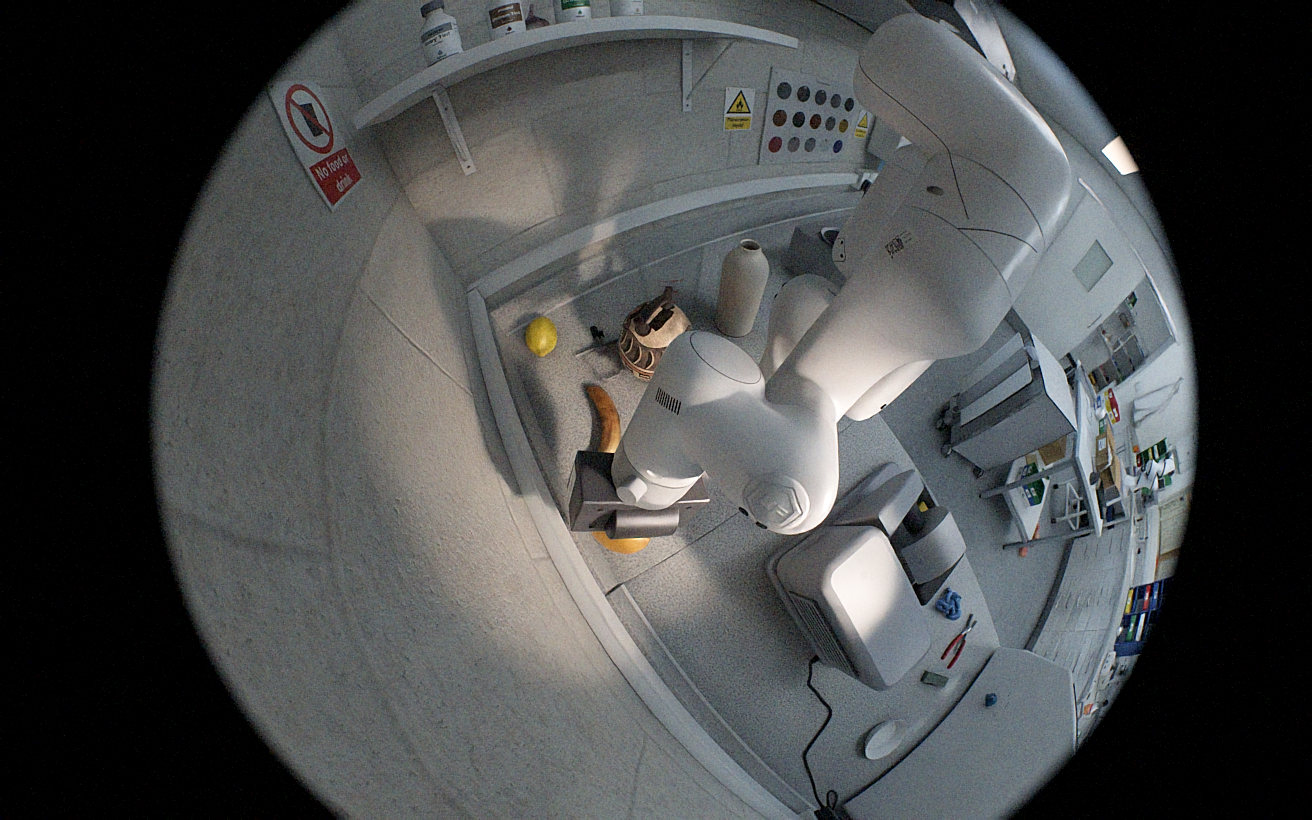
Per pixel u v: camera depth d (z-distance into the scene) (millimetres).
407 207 277
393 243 221
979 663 290
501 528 248
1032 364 706
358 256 145
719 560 469
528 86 248
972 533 1189
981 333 88
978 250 70
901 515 315
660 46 262
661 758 165
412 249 278
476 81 190
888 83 53
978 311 82
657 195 595
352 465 101
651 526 271
